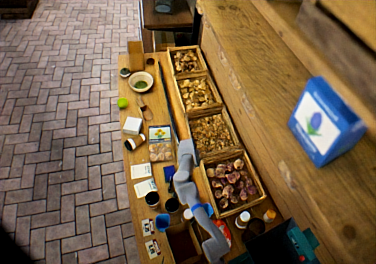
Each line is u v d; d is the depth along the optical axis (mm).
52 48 2280
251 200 1084
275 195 1090
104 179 1445
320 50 474
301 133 585
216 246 561
